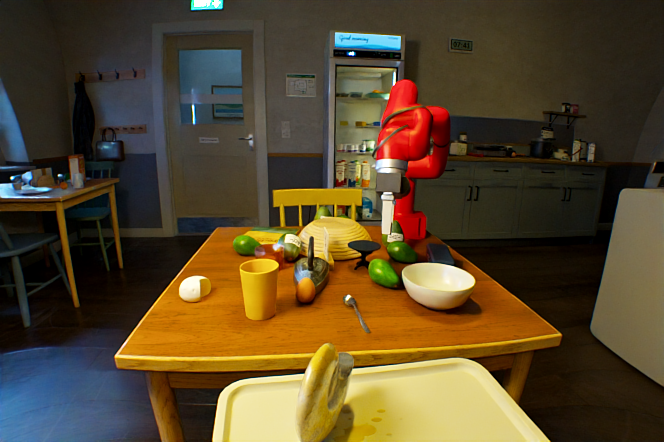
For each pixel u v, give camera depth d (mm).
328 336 609
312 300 738
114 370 1530
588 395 1399
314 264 833
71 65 3147
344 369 437
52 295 2214
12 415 1316
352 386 502
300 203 1540
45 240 1993
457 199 3265
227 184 3666
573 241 3571
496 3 3391
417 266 789
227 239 1151
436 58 3482
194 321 649
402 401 471
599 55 3621
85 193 2219
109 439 1165
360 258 991
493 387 477
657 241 1469
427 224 3296
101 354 1638
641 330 1540
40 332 1793
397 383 508
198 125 3491
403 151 794
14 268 1815
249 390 487
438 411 450
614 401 1388
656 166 1998
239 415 441
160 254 3114
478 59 3520
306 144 3559
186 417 1297
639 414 1357
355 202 1557
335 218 1119
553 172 3246
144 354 540
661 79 3757
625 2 3522
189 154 3548
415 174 1157
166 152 3449
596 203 3433
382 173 774
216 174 3632
